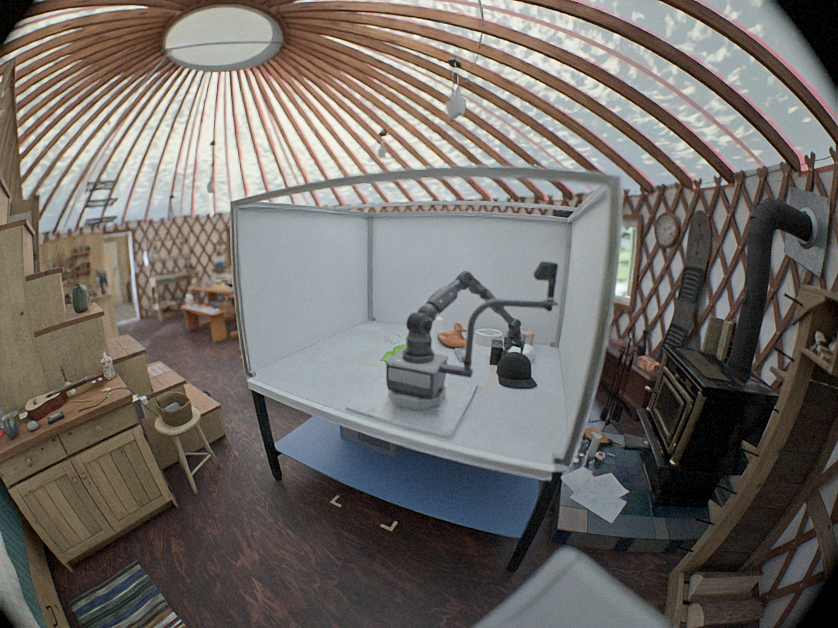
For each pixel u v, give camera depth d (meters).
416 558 1.157
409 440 1.014
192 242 5.943
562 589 0.362
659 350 2.498
